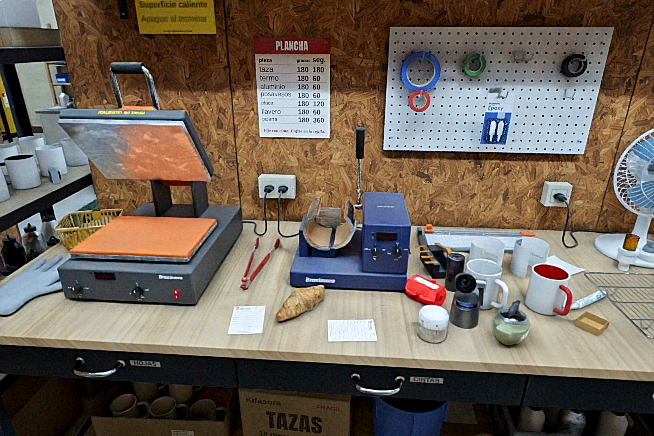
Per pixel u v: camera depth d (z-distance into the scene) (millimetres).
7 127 6060
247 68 1318
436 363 858
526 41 1209
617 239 1305
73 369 939
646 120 1288
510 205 1424
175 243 1056
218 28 1279
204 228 1141
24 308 1012
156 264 1018
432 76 1242
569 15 1196
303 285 1092
